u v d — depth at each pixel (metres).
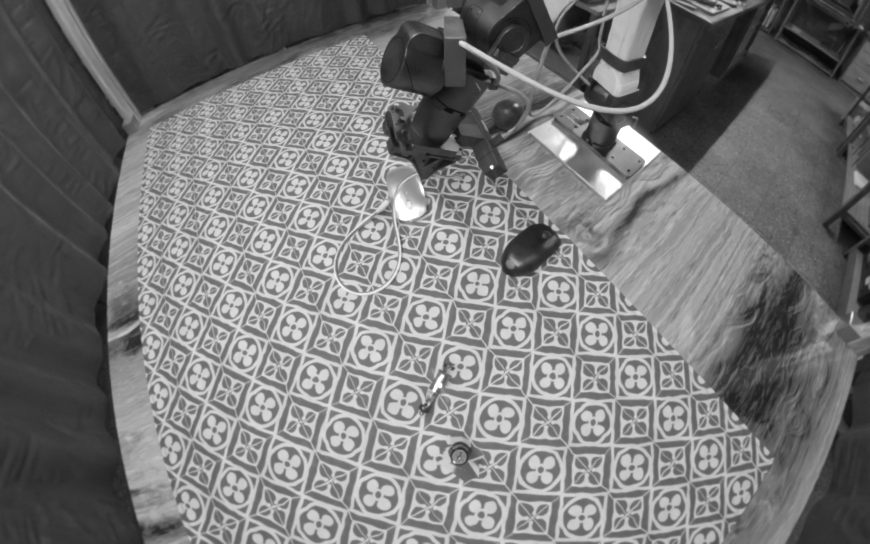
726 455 0.252
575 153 0.596
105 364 0.853
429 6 1.072
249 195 0.529
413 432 0.307
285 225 0.492
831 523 0.124
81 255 0.341
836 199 1.528
